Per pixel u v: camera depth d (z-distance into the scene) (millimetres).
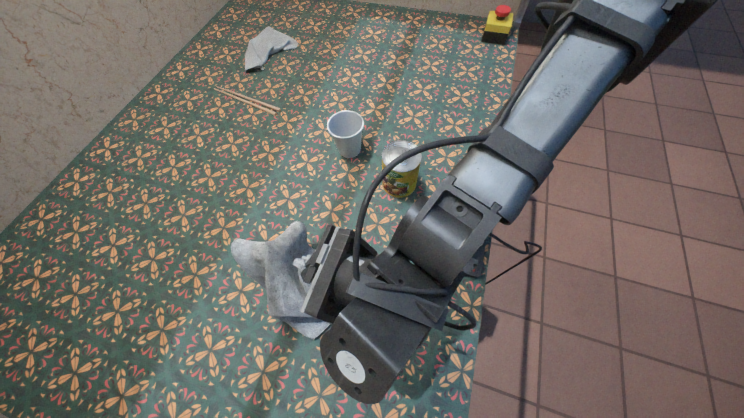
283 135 700
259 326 494
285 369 461
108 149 707
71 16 629
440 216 211
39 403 455
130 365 475
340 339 201
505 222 231
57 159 669
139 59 784
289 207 603
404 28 886
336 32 894
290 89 779
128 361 478
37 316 521
